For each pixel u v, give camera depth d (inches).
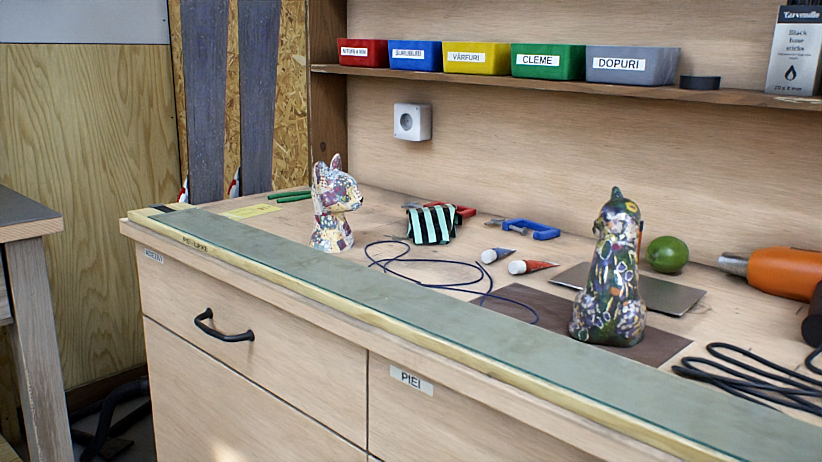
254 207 55.91
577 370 27.87
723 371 29.79
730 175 41.87
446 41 49.75
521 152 52.25
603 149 47.44
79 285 86.30
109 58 83.19
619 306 30.94
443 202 56.59
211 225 47.59
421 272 41.45
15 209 53.72
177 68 88.70
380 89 61.52
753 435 23.52
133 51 85.21
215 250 43.07
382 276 38.26
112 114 84.89
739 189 41.67
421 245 46.83
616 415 24.87
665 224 45.39
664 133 44.22
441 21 55.13
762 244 41.37
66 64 79.64
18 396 83.50
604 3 45.30
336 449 38.84
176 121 92.08
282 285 38.52
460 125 55.90
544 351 29.50
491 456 30.36
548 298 37.72
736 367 30.19
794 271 37.40
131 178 88.49
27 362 54.00
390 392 34.42
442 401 31.87
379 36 60.29
